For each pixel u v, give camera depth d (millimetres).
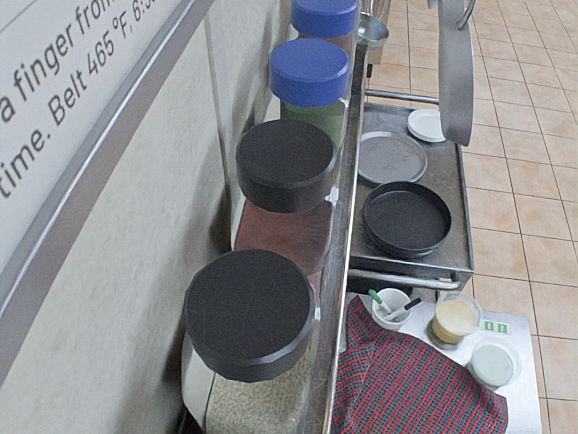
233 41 325
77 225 131
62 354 154
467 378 1000
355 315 1099
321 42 369
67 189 125
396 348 1061
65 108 125
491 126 3012
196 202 292
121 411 211
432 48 3626
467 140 862
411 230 1328
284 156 282
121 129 150
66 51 121
